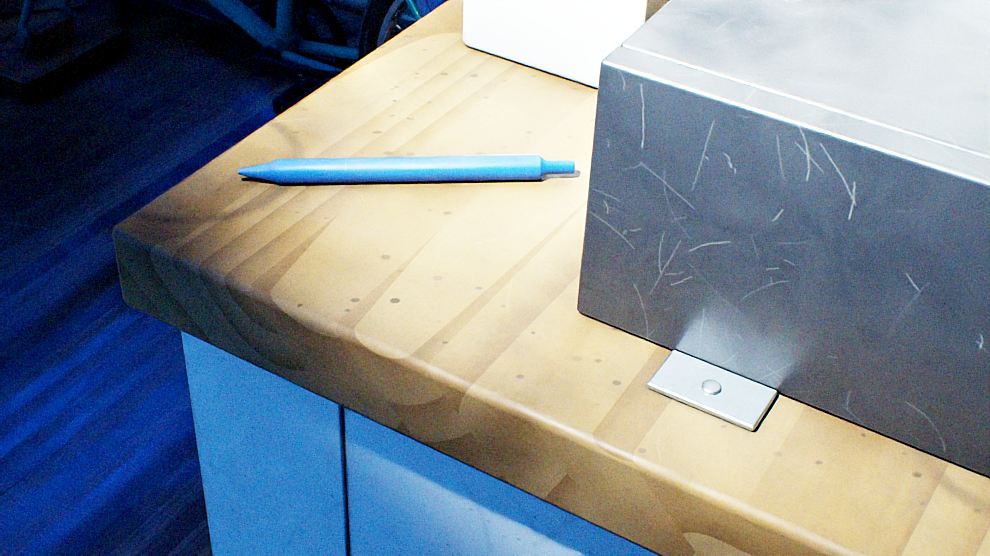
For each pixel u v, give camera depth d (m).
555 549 0.500
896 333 0.415
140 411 1.792
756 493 0.418
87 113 2.397
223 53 2.593
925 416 0.425
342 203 0.536
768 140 0.403
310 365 0.493
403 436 0.514
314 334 0.482
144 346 1.898
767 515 0.411
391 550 0.560
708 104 0.408
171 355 1.885
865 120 0.399
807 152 0.398
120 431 1.761
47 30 2.463
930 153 0.383
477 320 0.480
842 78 0.417
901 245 0.398
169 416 1.787
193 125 2.378
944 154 0.383
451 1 0.685
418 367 0.462
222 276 0.497
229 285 0.495
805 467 0.428
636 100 0.421
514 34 0.623
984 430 0.416
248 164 0.556
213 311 0.508
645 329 0.470
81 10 2.715
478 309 0.485
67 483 1.684
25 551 1.594
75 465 1.709
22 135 2.330
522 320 0.481
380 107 0.597
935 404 0.421
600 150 0.439
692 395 0.448
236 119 2.400
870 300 0.414
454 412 0.463
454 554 0.537
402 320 0.479
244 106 2.437
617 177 0.441
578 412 0.444
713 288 0.444
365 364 0.475
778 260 0.424
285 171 0.539
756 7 0.455
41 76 2.422
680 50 0.428
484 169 0.546
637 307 0.467
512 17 0.618
